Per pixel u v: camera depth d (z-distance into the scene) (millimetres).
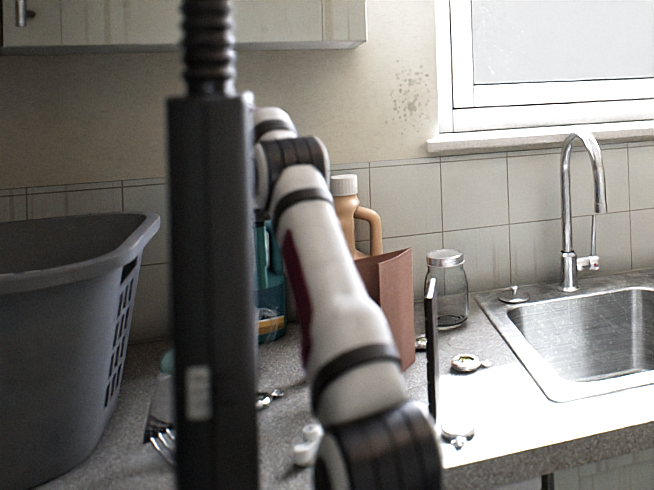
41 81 1225
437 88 1462
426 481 478
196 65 445
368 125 1413
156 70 1286
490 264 1485
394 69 1433
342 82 1398
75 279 791
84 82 1247
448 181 1459
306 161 667
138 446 896
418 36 1452
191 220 432
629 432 907
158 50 1199
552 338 1395
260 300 1223
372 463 465
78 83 1244
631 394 993
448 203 1457
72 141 1238
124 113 1267
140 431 934
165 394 870
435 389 927
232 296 441
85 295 823
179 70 1299
